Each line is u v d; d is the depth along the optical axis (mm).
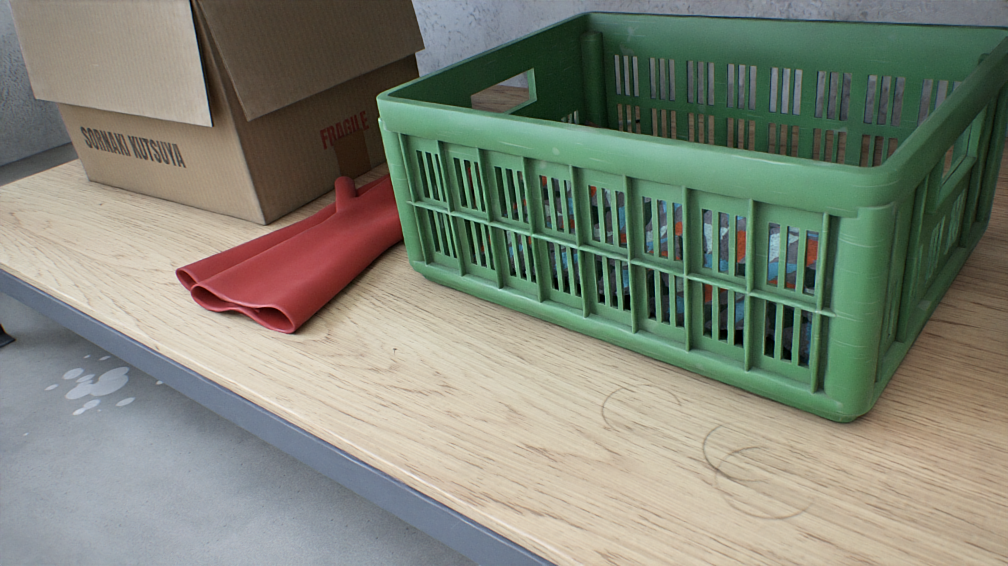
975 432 464
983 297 581
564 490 462
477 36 1251
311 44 837
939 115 450
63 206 980
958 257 588
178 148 881
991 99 542
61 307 780
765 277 468
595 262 556
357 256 721
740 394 518
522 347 595
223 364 624
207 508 770
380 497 524
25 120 1858
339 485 775
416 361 595
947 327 555
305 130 871
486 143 561
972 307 572
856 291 426
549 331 609
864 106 668
